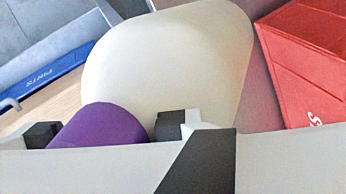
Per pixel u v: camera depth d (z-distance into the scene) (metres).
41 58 1.020
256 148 0.050
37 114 0.447
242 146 0.052
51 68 0.972
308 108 0.474
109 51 0.127
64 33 1.013
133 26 0.130
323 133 0.052
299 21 0.432
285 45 0.435
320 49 0.356
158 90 0.113
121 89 0.111
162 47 0.121
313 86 0.415
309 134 0.052
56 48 1.025
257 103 0.577
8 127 0.439
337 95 0.369
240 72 0.158
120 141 0.090
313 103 0.448
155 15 0.136
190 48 0.124
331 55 0.337
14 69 1.000
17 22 1.167
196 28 0.133
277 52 0.473
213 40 0.134
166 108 0.113
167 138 0.093
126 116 0.098
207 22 0.153
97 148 0.059
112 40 0.130
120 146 0.059
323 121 0.445
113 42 0.129
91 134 0.086
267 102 0.585
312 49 0.369
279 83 0.534
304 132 0.054
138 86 0.112
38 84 0.882
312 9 0.444
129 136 0.094
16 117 0.449
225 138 0.052
